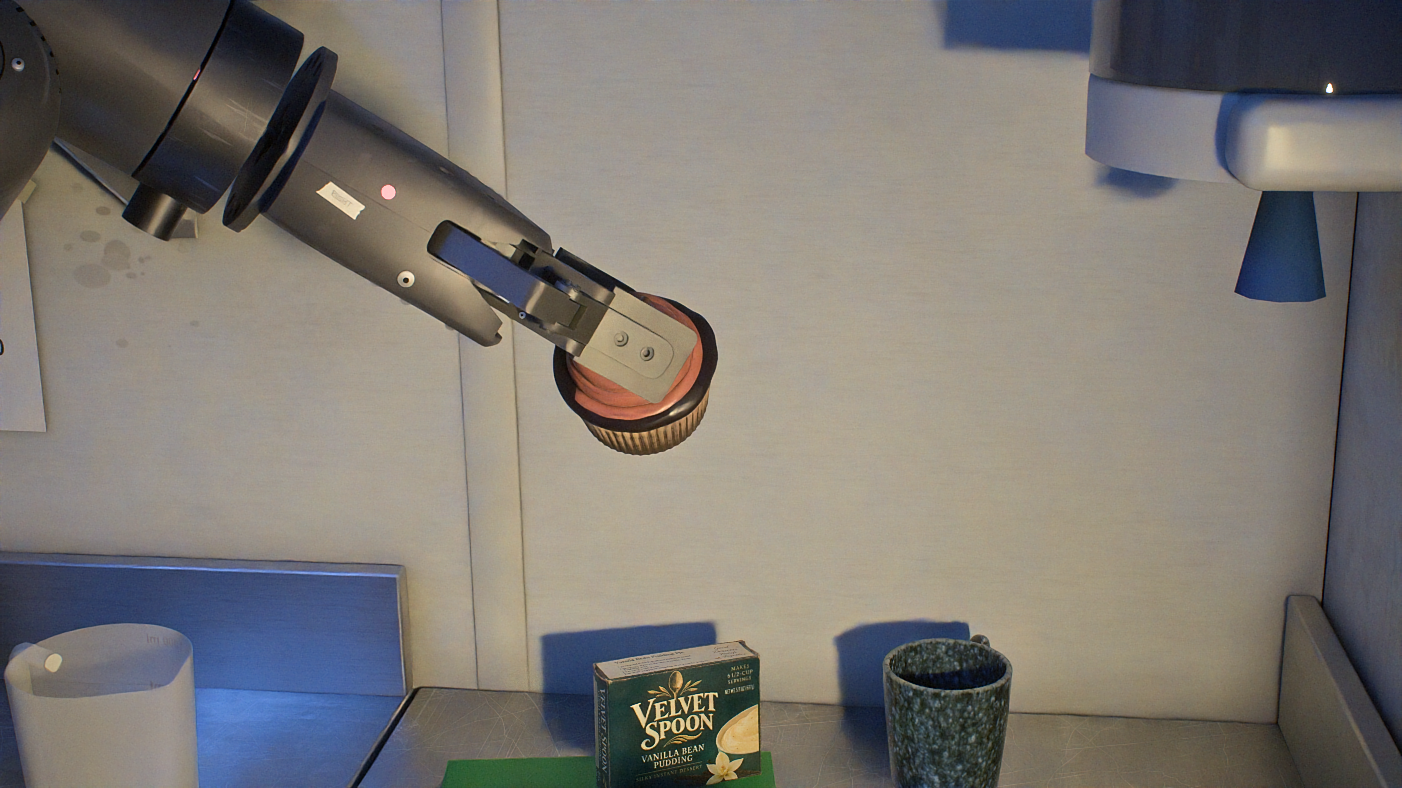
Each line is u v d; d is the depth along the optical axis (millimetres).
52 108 522
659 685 1162
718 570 1306
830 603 1302
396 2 1221
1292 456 1227
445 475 1313
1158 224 1196
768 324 1250
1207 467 1237
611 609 1326
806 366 1255
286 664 1345
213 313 1302
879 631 1303
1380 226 1115
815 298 1240
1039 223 1206
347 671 1339
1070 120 1184
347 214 610
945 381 1245
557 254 730
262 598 1332
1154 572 1263
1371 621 1118
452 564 1332
